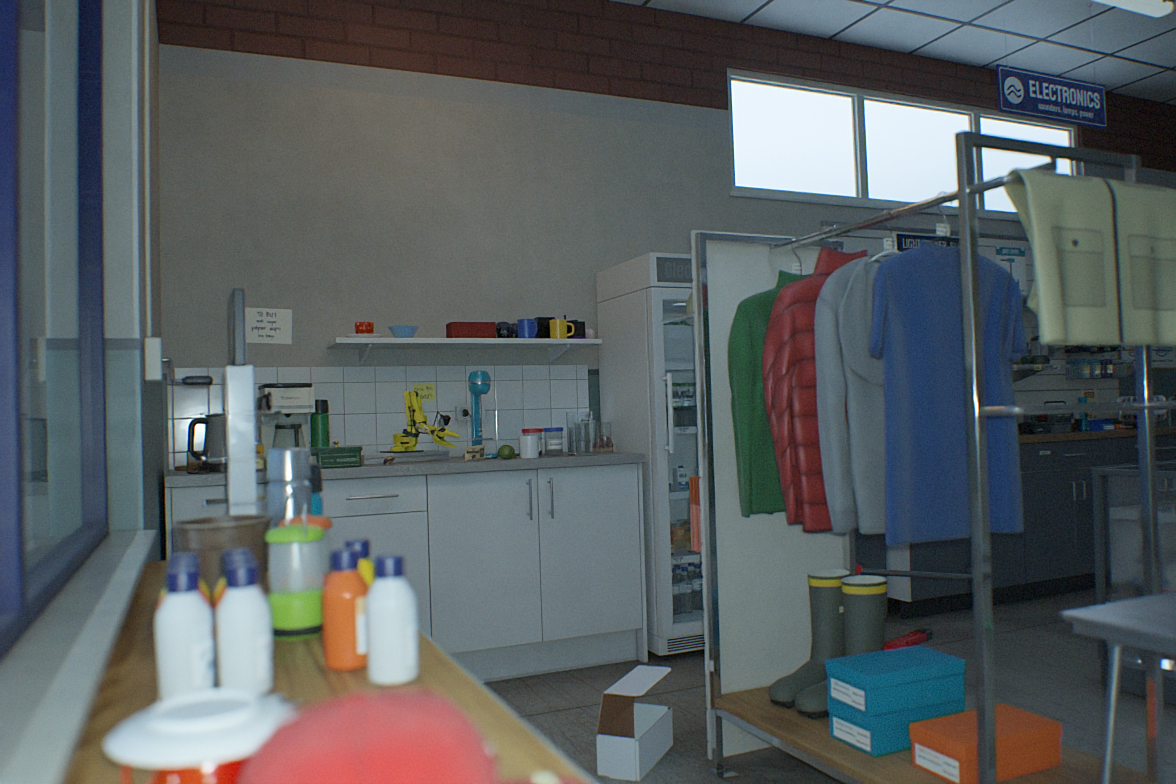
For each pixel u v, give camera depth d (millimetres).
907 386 2100
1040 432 4965
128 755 689
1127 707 3071
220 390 3779
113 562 1712
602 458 3814
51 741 719
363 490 3456
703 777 2639
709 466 2696
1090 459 5009
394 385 4071
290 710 781
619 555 3874
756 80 4959
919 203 2231
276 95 3914
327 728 629
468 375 4209
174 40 3754
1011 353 2249
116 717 971
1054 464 4892
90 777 800
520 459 3679
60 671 933
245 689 1025
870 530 2247
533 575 3717
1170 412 5956
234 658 1023
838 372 2219
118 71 2272
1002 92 4407
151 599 1654
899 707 2207
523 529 3706
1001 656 3781
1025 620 4393
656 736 2773
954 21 4909
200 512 3224
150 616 1502
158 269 3525
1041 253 1659
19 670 939
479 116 4280
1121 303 1761
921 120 5473
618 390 4225
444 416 3799
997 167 5716
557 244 4417
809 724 2424
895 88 5308
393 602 1071
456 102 4237
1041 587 4918
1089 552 4983
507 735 891
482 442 3955
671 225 4672
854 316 2249
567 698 3438
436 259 4175
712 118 4794
